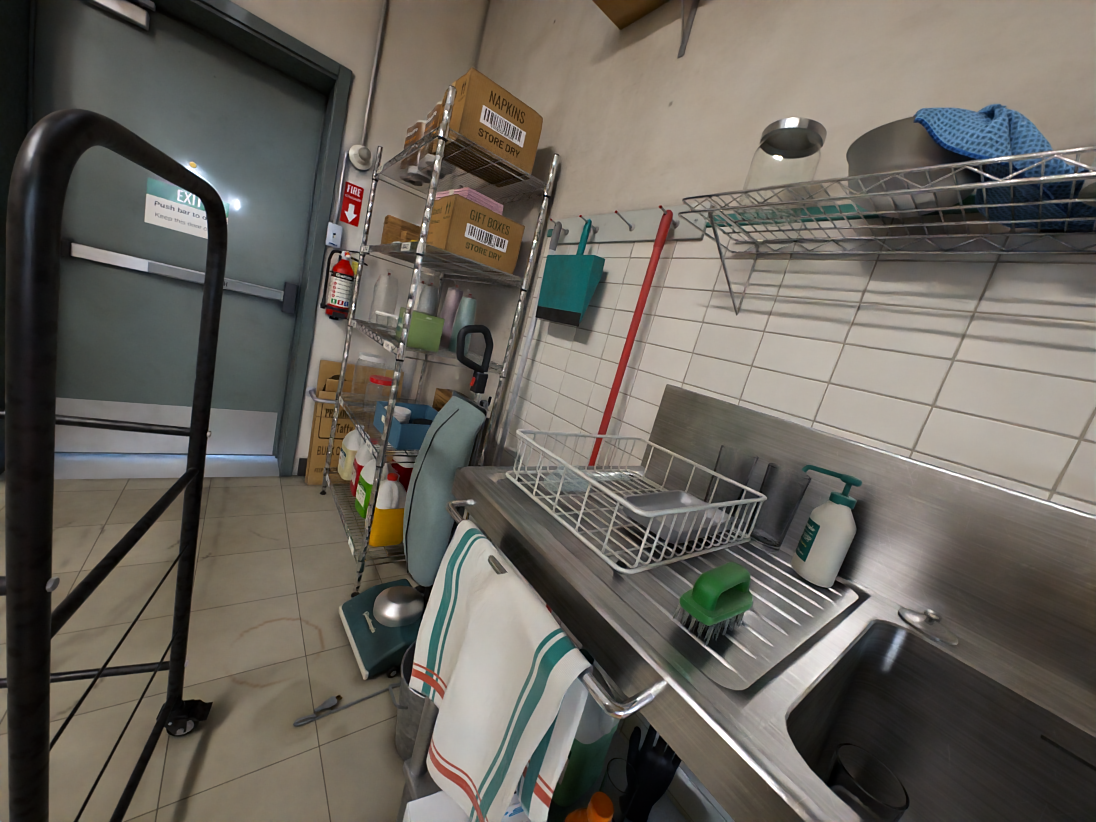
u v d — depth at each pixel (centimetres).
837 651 45.9
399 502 161.4
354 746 103.4
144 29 166.6
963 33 65.8
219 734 98.0
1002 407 58.5
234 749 95.8
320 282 210.4
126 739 92.0
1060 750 44.6
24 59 148.9
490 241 148.1
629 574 51.8
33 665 40.7
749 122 94.0
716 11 103.7
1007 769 47.3
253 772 92.5
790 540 75.2
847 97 78.5
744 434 83.7
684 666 37.3
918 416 65.7
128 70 167.5
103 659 107.5
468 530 55.1
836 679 47.4
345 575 163.2
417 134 174.8
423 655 61.1
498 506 59.6
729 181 96.7
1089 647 48.3
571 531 56.1
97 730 92.1
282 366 233.3
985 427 59.7
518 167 140.7
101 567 52.3
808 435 74.4
